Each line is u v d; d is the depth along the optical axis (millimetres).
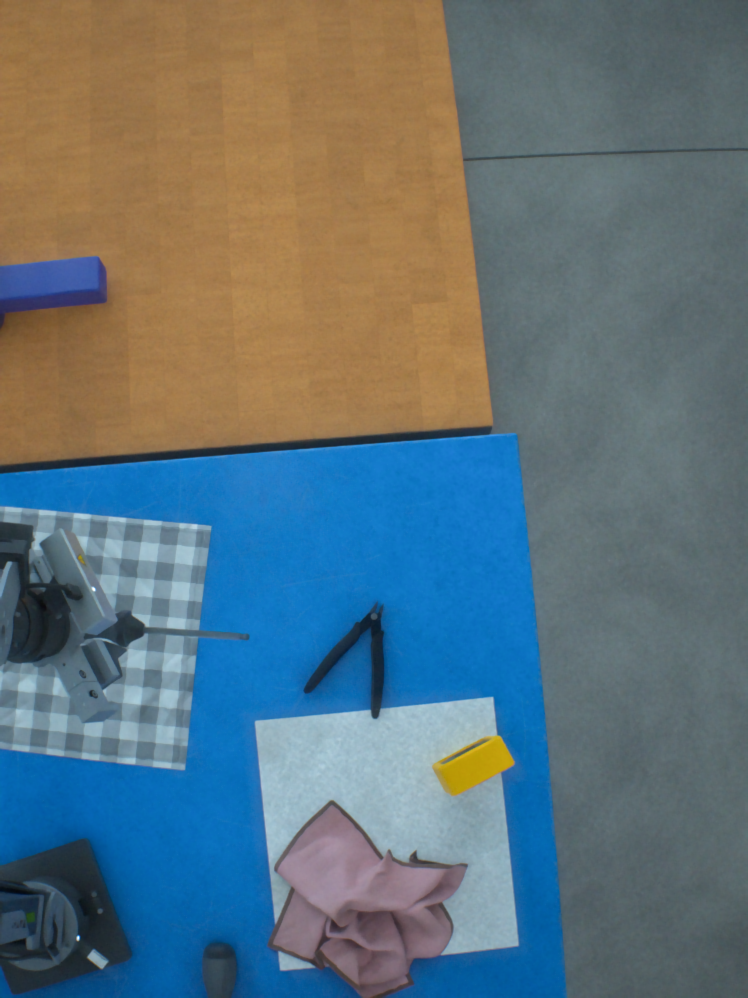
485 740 1325
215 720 1375
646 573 2405
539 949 1323
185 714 1376
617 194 2556
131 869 1344
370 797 1355
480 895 1333
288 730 1370
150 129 1566
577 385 2478
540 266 2526
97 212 1545
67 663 1102
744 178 2563
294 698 1379
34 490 1426
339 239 1534
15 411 1496
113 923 1318
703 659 2372
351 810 1352
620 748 2342
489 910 1329
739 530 2419
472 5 2647
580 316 2505
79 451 1486
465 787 1219
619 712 2355
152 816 1355
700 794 2322
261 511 1419
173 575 1405
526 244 2536
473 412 1490
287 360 1504
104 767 1366
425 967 1321
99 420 1493
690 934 2271
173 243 1535
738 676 2365
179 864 1345
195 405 1495
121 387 1500
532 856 1343
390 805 1353
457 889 1319
